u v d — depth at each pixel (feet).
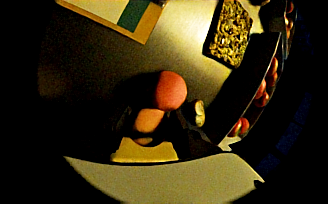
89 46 0.215
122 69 0.278
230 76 0.514
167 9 0.271
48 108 0.185
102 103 0.281
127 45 0.262
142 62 0.297
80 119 0.257
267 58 0.418
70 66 0.203
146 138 0.214
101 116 0.292
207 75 0.432
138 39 0.261
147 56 0.298
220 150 0.164
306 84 2.150
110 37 0.234
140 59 0.292
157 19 0.262
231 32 0.368
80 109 0.250
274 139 2.488
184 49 0.342
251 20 0.412
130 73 0.293
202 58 0.388
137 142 0.219
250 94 0.434
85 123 0.270
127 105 0.263
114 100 0.297
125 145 0.282
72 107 0.234
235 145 3.055
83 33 0.196
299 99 2.253
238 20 0.378
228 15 0.347
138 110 0.260
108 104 0.292
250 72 0.486
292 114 2.305
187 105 0.445
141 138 0.213
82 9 0.167
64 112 0.222
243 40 0.434
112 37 0.237
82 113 0.256
